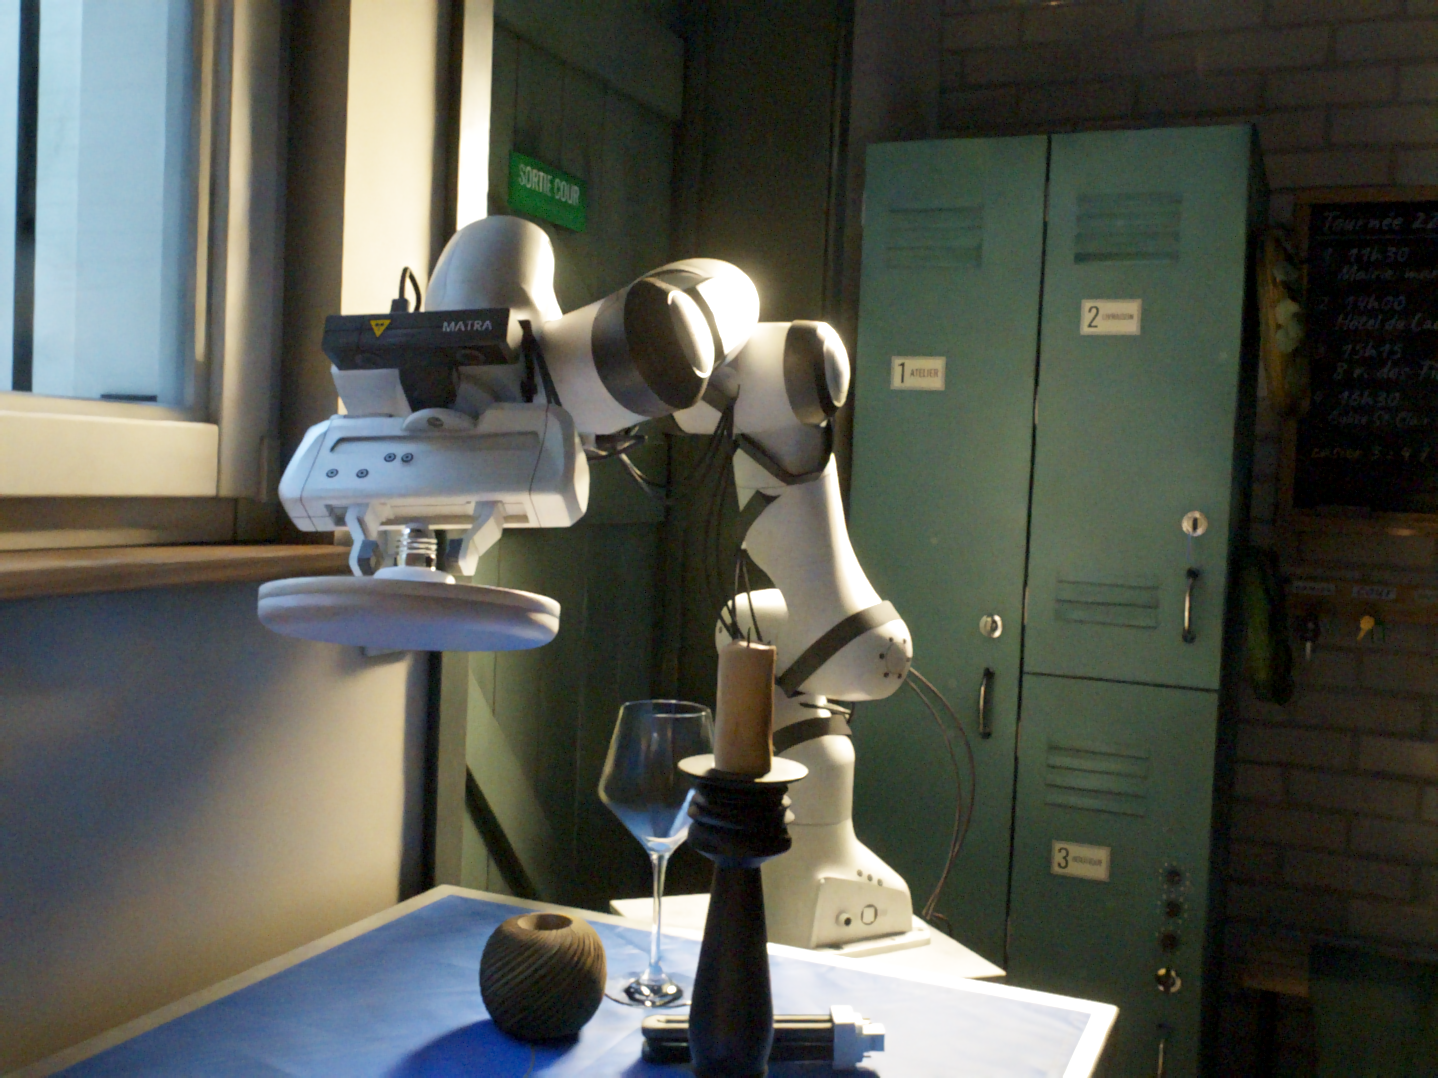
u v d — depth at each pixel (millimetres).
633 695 2362
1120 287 2196
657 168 2330
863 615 1516
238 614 1102
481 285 1010
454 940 1186
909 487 2335
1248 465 2486
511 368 981
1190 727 2172
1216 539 2150
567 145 2059
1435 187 2500
